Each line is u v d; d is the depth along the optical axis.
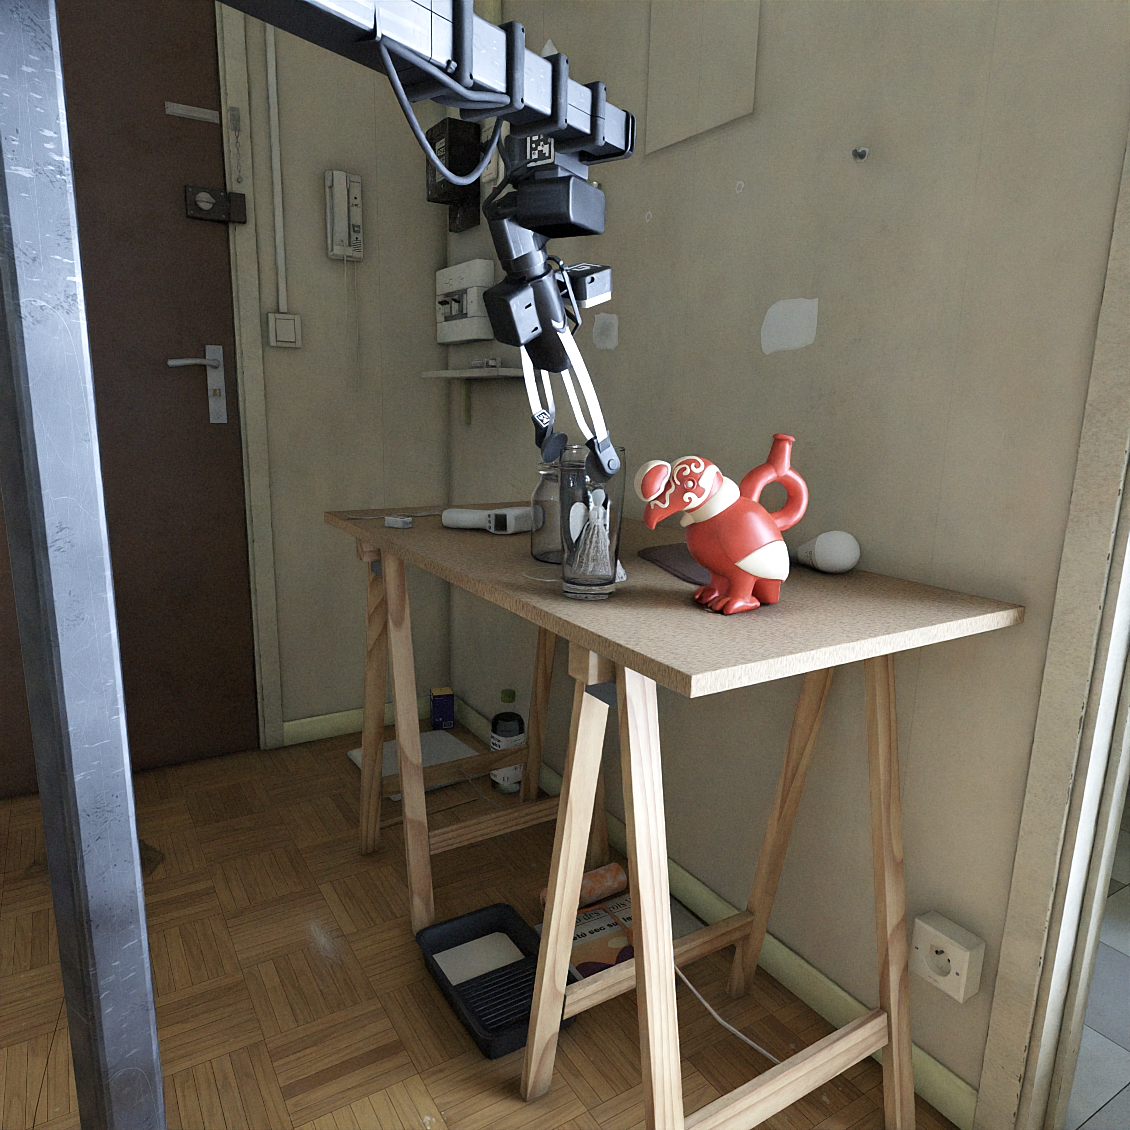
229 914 1.538
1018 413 0.963
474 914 1.467
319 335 2.123
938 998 1.132
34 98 0.372
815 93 1.167
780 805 1.213
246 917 1.530
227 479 2.071
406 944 1.464
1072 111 0.884
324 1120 1.105
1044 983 0.999
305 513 2.193
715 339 1.388
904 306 1.078
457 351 2.214
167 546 2.027
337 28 0.464
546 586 0.997
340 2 0.448
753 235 1.292
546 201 0.688
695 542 0.881
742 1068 1.207
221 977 1.371
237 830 1.835
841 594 0.989
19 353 0.383
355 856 1.741
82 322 0.402
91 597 0.424
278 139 1.975
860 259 1.129
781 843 1.248
